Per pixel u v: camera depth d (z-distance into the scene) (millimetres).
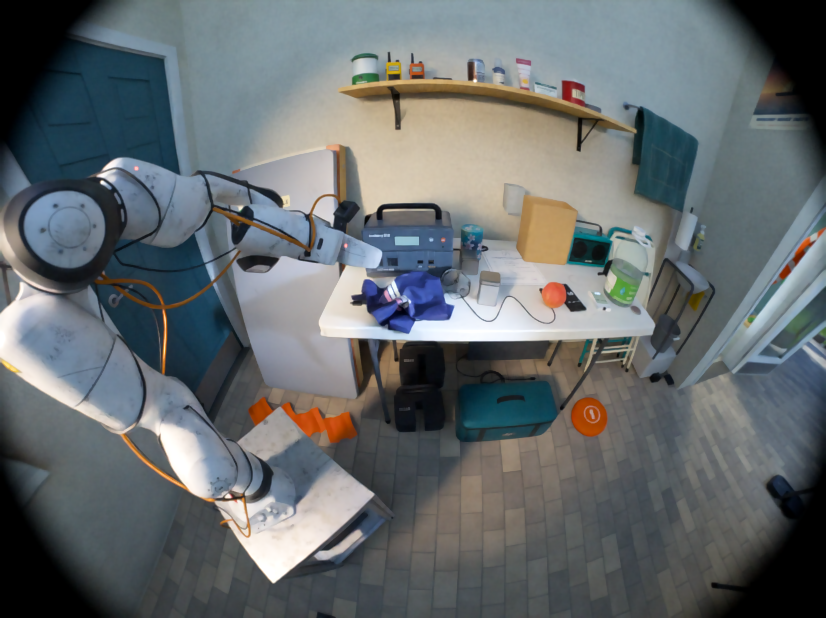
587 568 472
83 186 67
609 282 771
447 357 1588
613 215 1032
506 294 826
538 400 1086
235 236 350
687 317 1061
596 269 966
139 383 164
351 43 633
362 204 1155
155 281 796
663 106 537
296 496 465
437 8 503
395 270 884
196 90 639
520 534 716
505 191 1034
